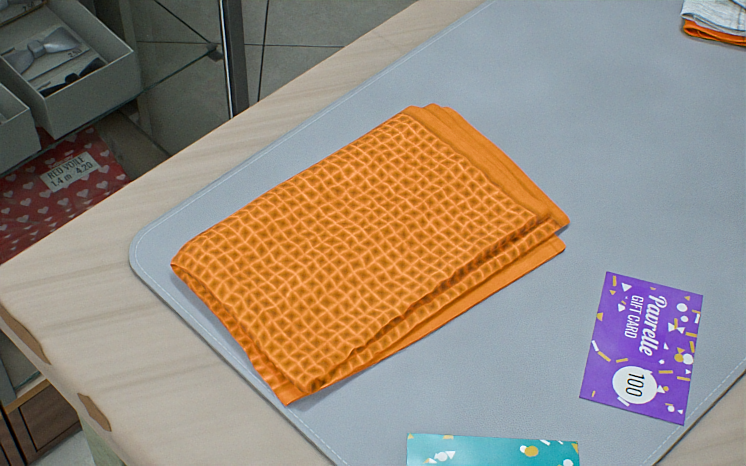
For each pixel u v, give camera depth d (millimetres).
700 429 578
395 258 618
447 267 614
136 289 624
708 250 646
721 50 752
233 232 619
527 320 613
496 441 566
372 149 663
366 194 643
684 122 709
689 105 719
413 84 725
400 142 668
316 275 606
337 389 584
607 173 681
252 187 668
